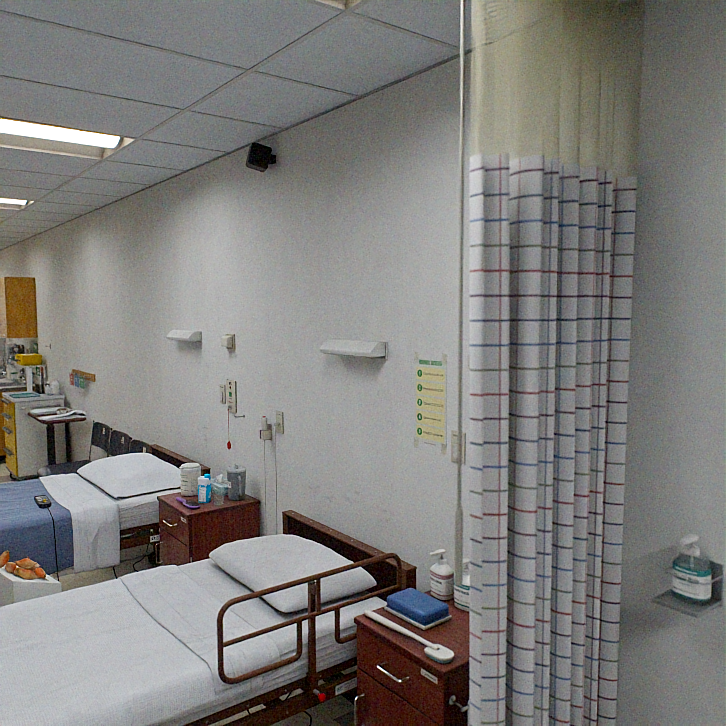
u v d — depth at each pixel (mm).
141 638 2230
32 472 6726
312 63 2385
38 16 1994
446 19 2025
